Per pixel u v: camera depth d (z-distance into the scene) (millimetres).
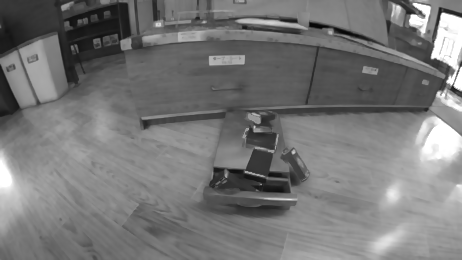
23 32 956
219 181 519
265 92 888
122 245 445
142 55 672
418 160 751
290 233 509
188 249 465
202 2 1675
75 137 836
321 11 1275
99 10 2153
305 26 785
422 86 1064
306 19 751
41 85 1118
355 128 976
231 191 526
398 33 1660
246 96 883
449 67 1683
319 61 828
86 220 486
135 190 612
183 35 658
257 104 920
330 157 778
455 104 1853
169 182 654
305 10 1249
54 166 654
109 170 675
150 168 702
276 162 643
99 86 1426
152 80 747
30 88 1105
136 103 792
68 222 463
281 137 756
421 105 1207
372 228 490
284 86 885
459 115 1438
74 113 1048
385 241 443
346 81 924
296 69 838
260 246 479
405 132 976
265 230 520
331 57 822
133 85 739
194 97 837
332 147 833
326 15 1289
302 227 523
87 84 1500
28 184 544
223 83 823
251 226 532
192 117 963
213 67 769
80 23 2121
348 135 917
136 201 576
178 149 797
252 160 614
